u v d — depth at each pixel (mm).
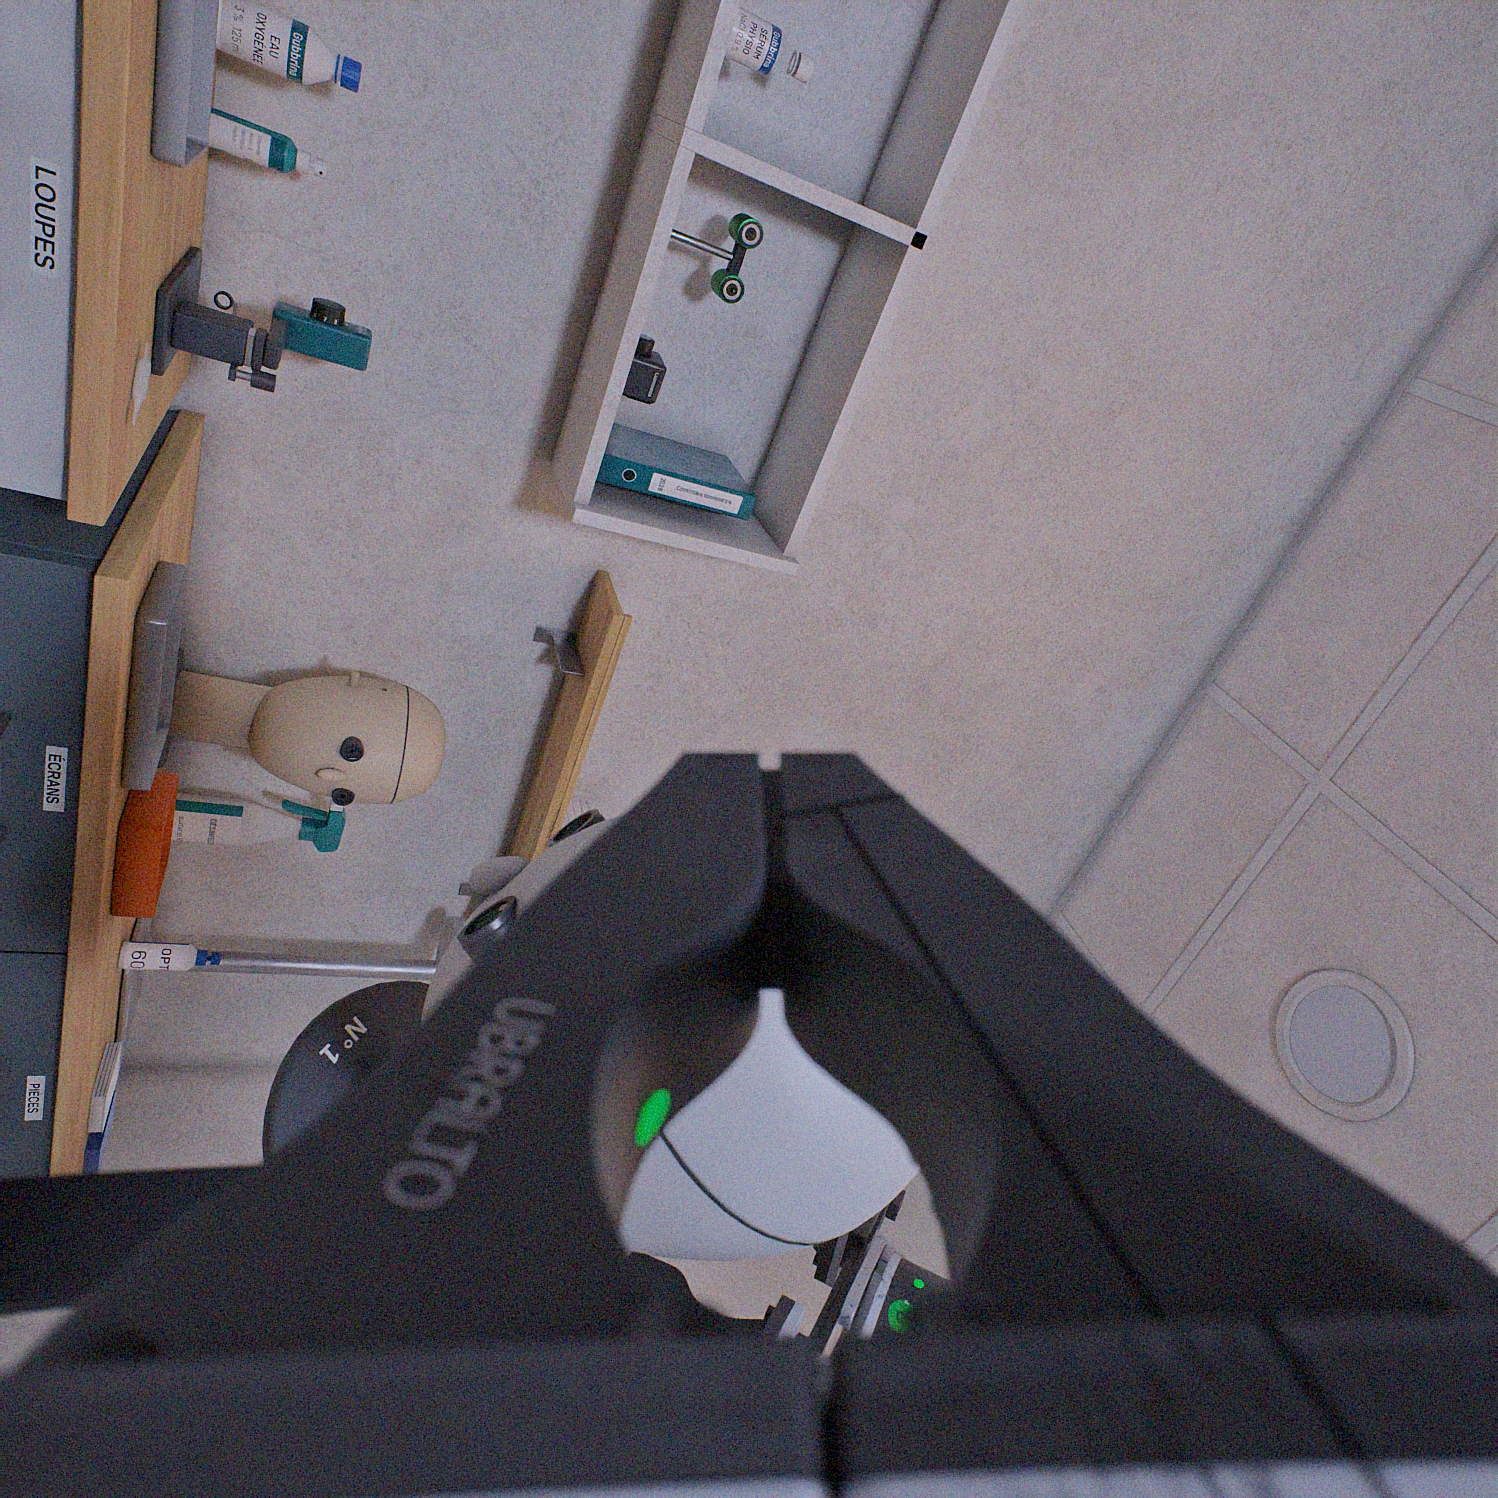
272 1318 57
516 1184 64
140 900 1082
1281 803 1781
